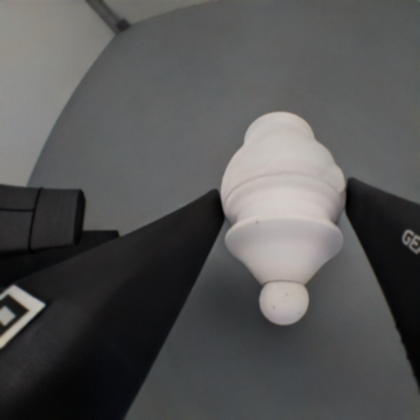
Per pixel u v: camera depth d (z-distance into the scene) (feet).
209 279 0.593
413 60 0.466
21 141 1.305
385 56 0.513
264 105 0.659
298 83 0.627
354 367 0.378
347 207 0.224
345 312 0.429
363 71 0.539
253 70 0.718
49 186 1.207
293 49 0.671
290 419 0.394
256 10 0.825
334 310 0.441
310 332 0.450
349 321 0.418
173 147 0.772
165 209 0.715
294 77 0.639
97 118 1.119
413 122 0.445
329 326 0.435
